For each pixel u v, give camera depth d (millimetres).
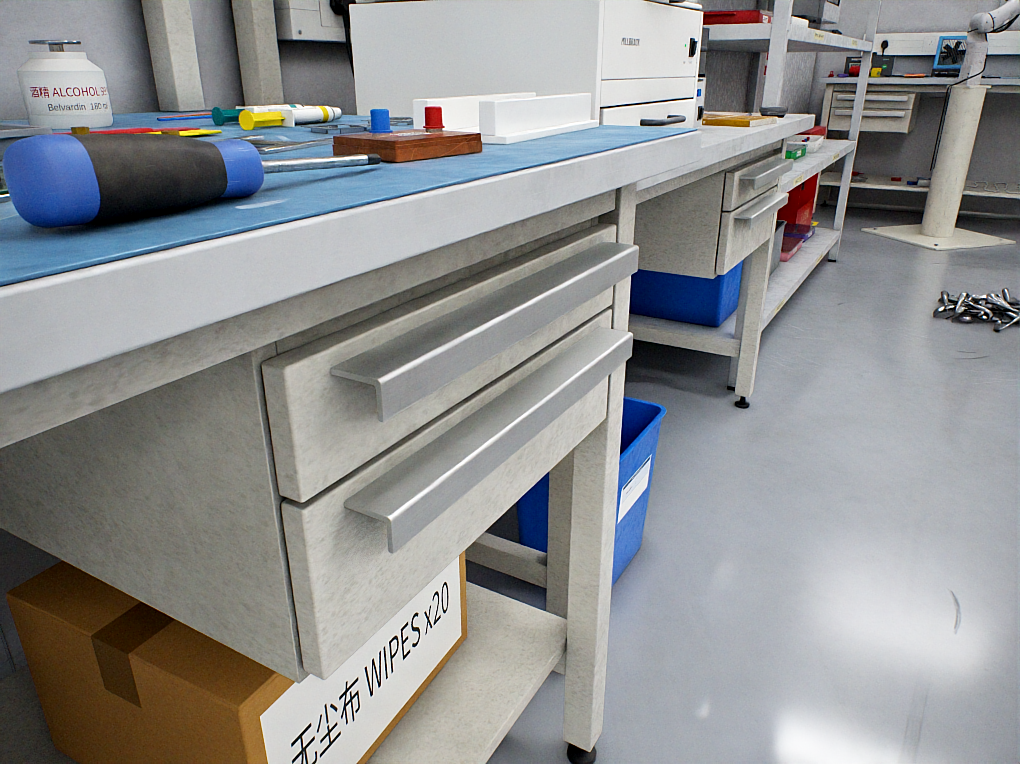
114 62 918
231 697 581
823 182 4475
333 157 380
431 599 820
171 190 279
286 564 420
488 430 504
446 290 488
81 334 220
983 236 4007
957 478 1675
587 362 620
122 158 260
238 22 1030
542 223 575
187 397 409
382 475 448
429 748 774
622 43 839
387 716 778
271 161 342
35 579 715
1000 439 1850
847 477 1679
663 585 1329
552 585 1088
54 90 681
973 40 3668
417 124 577
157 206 277
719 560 1397
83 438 484
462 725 801
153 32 923
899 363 2325
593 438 795
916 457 1765
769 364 2318
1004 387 2151
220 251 256
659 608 1273
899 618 1250
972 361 2341
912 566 1380
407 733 792
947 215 3933
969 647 1187
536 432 547
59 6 851
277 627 442
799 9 3364
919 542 1449
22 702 831
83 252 231
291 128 699
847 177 3382
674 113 1020
